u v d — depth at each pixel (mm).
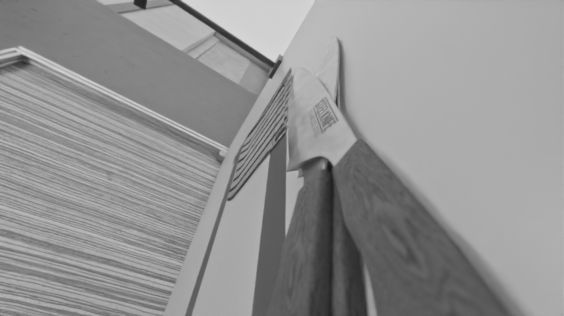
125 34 1313
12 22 915
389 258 59
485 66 77
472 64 82
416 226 58
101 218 524
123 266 485
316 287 75
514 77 67
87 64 984
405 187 69
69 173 552
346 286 76
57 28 1035
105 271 464
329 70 195
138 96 1023
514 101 64
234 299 177
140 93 1043
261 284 149
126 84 1033
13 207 453
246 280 173
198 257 402
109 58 1091
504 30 77
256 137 402
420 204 62
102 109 734
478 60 81
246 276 177
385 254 60
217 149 874
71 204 510
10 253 409
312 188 107
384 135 107
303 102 187
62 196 511
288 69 455
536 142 56
